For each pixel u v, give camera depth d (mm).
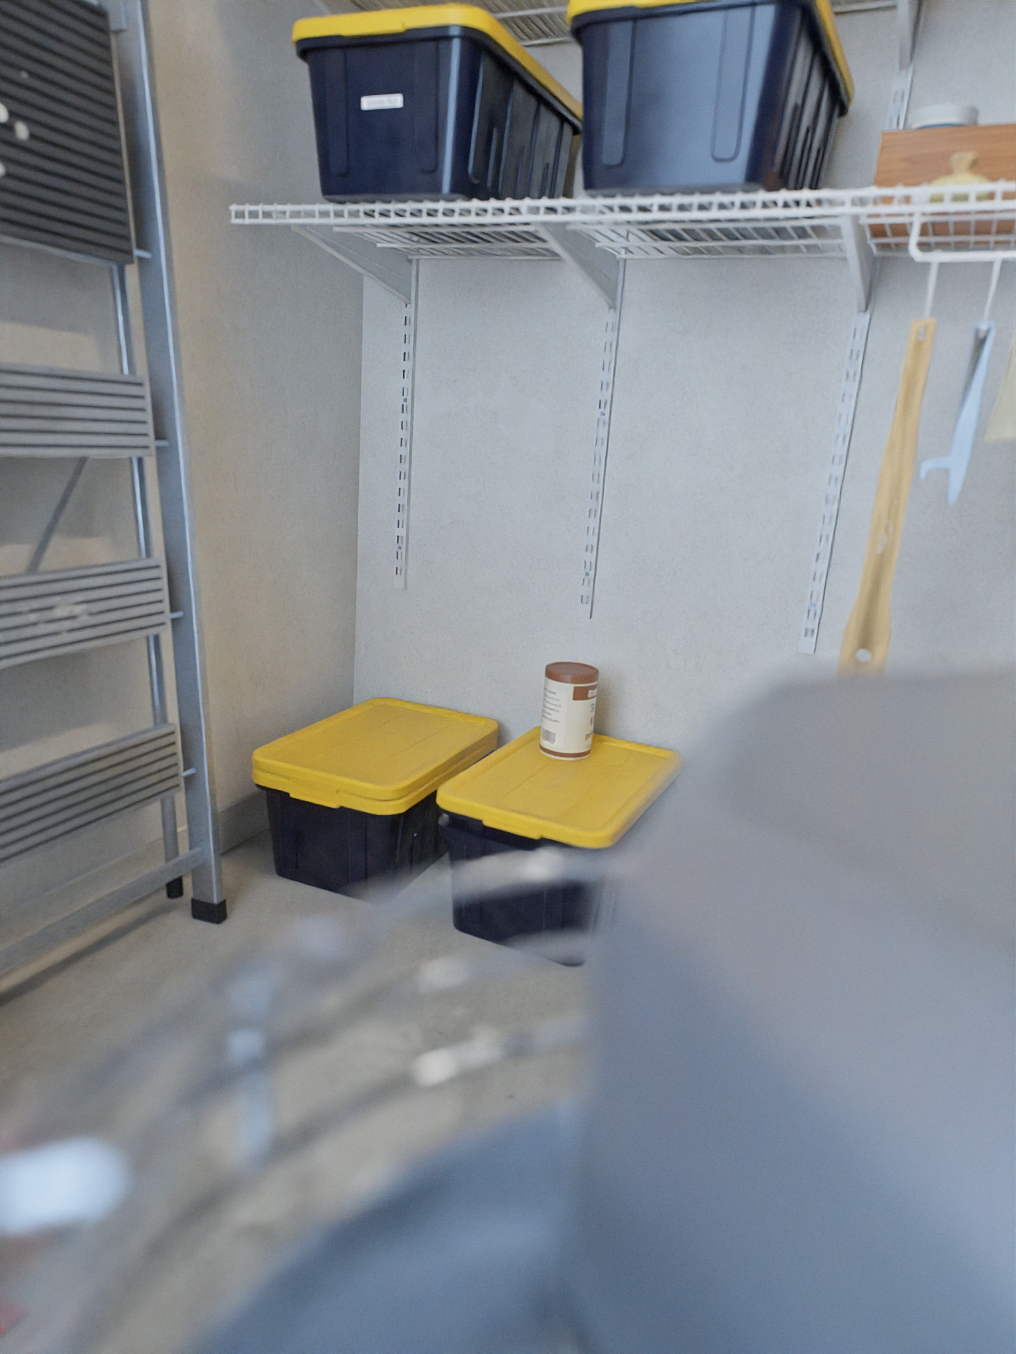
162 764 1344
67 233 1129
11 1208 174
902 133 1218
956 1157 133
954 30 1350
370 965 1395
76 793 1212
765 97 1074
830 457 1516
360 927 254
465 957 1433
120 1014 1251
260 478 1637
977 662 1501
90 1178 171
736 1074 173
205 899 1468
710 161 1113
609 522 1706
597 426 1666
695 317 1571
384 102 1257
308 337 1691
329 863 1575
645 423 1642
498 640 1852
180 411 1297
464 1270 364
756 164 1098
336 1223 313
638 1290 210
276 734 1804
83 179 1143
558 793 1482
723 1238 180
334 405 1794
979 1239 126
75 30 1118
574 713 1605
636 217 1188
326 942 260
